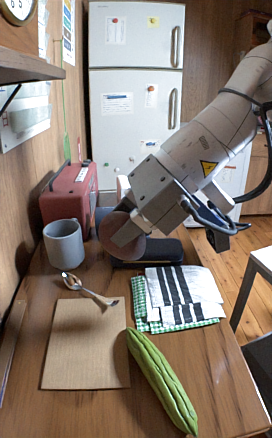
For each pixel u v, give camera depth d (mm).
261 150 2013
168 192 253
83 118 1501
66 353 340
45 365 318
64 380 301
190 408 254
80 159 1393
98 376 312
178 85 1484
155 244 550
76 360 332
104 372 319
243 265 1740
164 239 569
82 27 1264
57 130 860
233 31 1871
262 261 659
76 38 1112
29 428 237
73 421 255
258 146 1992
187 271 500
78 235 491
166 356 352
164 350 361
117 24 1246
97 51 1314
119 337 375
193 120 291
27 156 567
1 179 429
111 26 1248
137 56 1363
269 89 258
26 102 525
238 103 257
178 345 370
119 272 522
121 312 421
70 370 316
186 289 459
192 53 1948
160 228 270
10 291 444
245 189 2179
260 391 803
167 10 1236
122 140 1618
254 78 244
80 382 301
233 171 1915
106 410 273
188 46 1912
